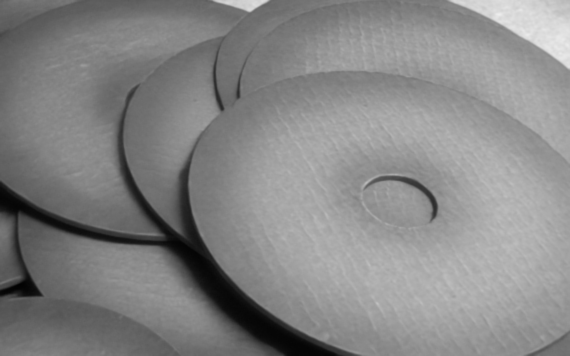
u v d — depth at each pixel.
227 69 0.405
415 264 0.344
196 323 0.338
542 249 0.357
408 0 0.453
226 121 0.378
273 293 0.328
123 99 0.399
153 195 0.359
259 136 0.375
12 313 0.336
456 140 0.388
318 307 0.327
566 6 0.483
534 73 0.426
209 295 0.346
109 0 0.440
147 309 0.341
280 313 0.323
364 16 0.436
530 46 0.438
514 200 0.371
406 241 0.351
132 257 0.355
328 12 0.435
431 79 0.415
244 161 0.365
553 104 0.415
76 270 0.350
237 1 0.481
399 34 0.431
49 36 0.421
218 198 0.352
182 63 0.408
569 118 0.410
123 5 0.439
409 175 0.372
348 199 0.360
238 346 0.333
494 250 0.353
